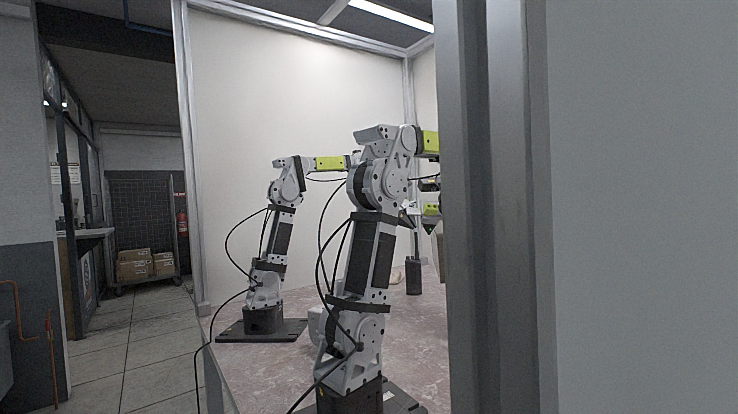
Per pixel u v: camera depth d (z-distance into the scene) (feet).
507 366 0.376
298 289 4.060
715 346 0.757
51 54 8.881
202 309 3.266
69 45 7.179
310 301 3.562
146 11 7.170
